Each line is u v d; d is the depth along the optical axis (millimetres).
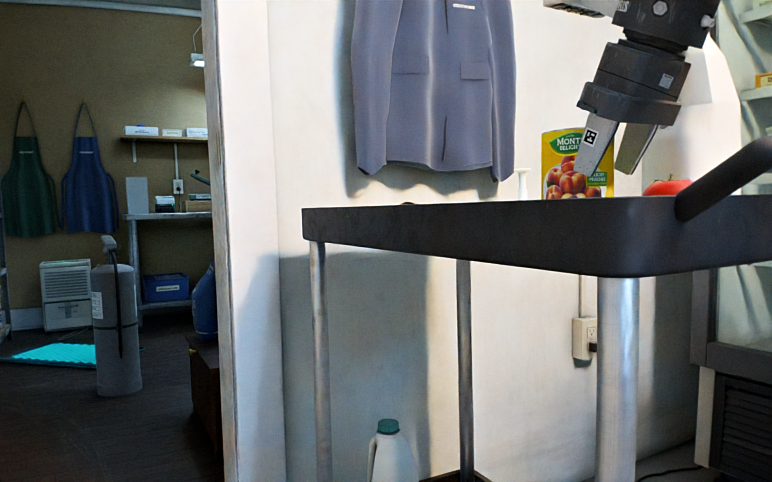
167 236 4662
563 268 477
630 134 584
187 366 3114
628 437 456
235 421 1219
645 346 1806
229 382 1233
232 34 1147
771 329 1713
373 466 1087
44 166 4233
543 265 498
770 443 1432
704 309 1553
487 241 567
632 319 449
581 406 1692
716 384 1570
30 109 4162
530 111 1533
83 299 4314
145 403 2531
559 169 585
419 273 1407
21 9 4078
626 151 590
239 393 1199
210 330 2246
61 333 4067
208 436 2141
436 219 651
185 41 4632
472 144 1354
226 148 1155
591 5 561
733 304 1601
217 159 1202
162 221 4637
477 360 1505
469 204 591
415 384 1421
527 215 512
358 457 1360
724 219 475
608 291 453
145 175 4559
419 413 1432
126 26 4424
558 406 1649
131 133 4310
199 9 4625
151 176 4579
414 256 1397
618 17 508
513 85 1380
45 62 4184
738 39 1549
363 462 1367
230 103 1153
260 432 1225
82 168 4327
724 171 403
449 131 1337
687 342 1906
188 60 4652
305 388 1287
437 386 1452
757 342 1662
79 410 2452
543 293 1596
